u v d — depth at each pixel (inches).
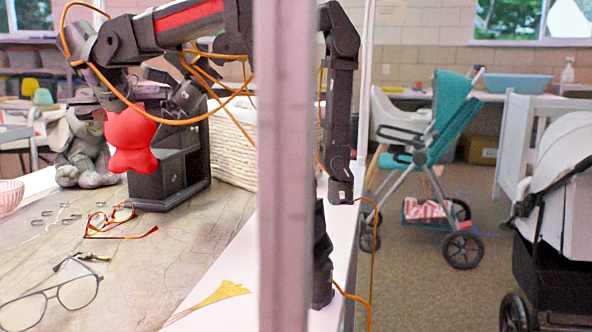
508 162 137.12
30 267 30.20
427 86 212.66
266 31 9.85
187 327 24.10
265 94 10.19
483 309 86.95
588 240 63.60
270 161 10.55
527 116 119.90
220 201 43.59
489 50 203.88
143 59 28.75
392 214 135.98
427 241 117.26
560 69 200.11
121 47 26.96
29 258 31.46
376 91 138.20
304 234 10.86
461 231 100.73
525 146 121.77
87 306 25.81
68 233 35.69
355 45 39.05
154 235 35.56
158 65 236.29
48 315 24.91
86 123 44.70
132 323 24.30
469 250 101.60
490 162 195.58
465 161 202.21
